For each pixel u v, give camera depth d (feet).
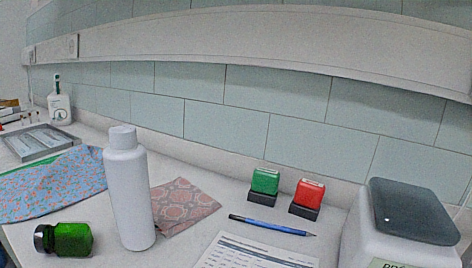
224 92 1.400
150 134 1.790
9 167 1.178
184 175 1.485
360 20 0.834
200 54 1.255
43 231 0.629
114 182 0.664
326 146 1.190
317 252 0.868
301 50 0.999
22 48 2.968
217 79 1.399
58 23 2.273
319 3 1.003
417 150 0.951
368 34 0.836
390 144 1.018
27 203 0.820
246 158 1.423
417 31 0.725
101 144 1.839
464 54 0.641
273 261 0.809
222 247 0.874
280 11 0.992
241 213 1.137
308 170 1.274
